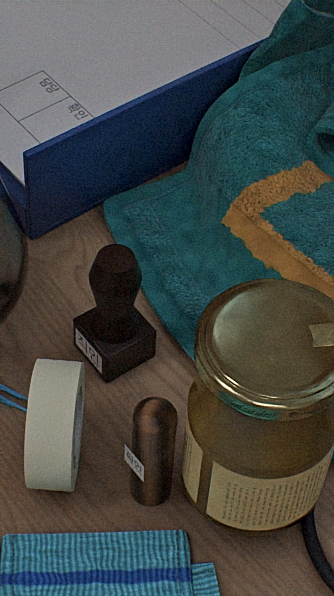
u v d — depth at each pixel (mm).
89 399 557
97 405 555
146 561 498
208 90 625
